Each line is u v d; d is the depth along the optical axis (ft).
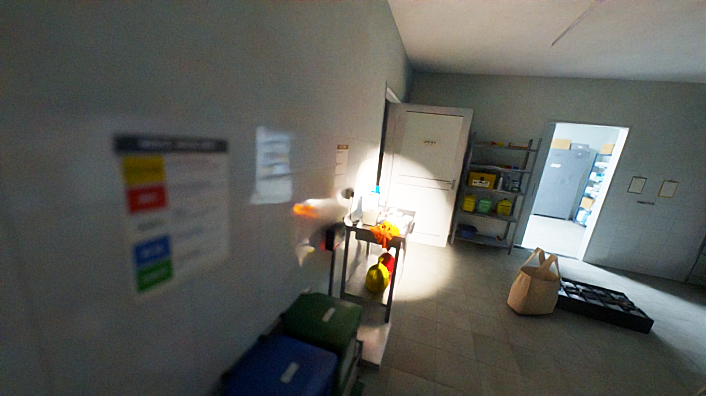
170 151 2.060
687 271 11.734
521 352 6.392
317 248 5.296
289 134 3.617
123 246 1.859
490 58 10.347
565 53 9.062
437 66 12.123
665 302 9.743
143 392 2.201
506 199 12.887
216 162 2.506
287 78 3.379
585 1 6.068
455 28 8.152
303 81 3.753
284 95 3.381
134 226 1.903
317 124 4.395
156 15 1.819
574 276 11.082
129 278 1.935
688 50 7.836
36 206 1.414
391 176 12.318
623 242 12.233
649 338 7.505
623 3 5.980
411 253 11.511
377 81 7.427
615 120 11.383
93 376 1.821
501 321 7.500
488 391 5.236
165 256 2.175
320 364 3.365
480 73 12.430
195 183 2.326
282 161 3.568
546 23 7.234
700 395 4.012
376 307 7.479
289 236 4.113
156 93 1.907
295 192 4.053
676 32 6.931
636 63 9.212
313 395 2.965
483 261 11.544
